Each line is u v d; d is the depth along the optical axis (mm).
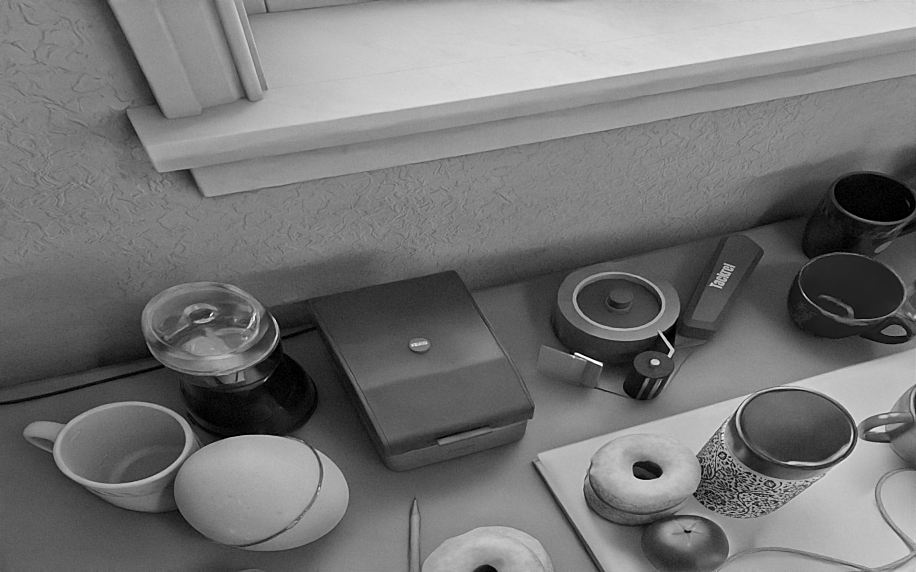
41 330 667
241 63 489
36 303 635
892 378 794
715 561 627
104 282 638
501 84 551
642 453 653
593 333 736
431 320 668
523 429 704
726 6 621
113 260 619
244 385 612
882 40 630
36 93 474
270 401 655
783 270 869
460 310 676
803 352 817
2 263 585
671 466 649
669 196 799
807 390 610
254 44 490
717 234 905
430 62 554
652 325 748
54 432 599
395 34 563
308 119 515
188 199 587
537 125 622
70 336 686
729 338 816
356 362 640
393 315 666
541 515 697
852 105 765
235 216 619
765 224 923
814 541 698
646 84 581
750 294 847
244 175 568
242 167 561
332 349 645
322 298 667
